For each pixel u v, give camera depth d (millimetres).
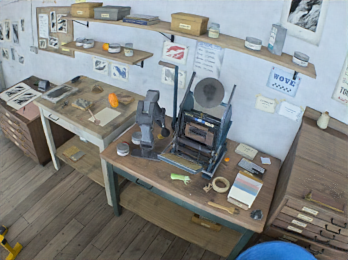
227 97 1677
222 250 1626
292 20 1178
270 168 1586
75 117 1682
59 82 2582
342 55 1109
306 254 1024
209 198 1343
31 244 1607
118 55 1691
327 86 1260
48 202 2004
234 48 1219
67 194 2122
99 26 1897
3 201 1878
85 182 2278
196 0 1411
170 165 1533
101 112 1764
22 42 2627
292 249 1078
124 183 2336
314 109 1357
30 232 1699
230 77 1588
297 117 1472
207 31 1445
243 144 1733
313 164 1160
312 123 1347
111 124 1655
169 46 1689
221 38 1330
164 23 1524
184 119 1445
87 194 2162
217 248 1639
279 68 1382
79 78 2113
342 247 1064
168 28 1399
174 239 1888
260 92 1532
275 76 1420
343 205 980
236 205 1312
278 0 1159
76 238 1763
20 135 2195
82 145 2390
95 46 1853
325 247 1102
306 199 1026
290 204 1127
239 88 1596
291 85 1391
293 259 1100
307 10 1095
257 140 1724
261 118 1622
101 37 1949
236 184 1298
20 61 2860
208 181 1450
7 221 1714
